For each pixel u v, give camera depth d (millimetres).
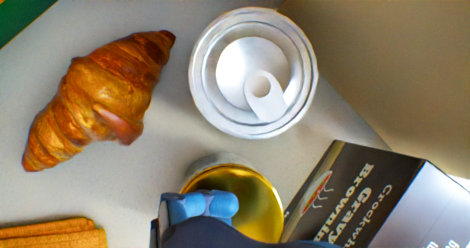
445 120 227
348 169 280
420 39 183
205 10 326
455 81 188
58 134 285
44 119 285
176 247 150
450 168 275
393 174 223
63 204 324
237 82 226
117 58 278
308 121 341
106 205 328
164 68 326
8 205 320
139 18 321
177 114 329
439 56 182
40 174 321
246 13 223
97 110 262
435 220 208
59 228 315
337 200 265
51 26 315
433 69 194
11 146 317
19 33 313
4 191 319
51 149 287
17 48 313
